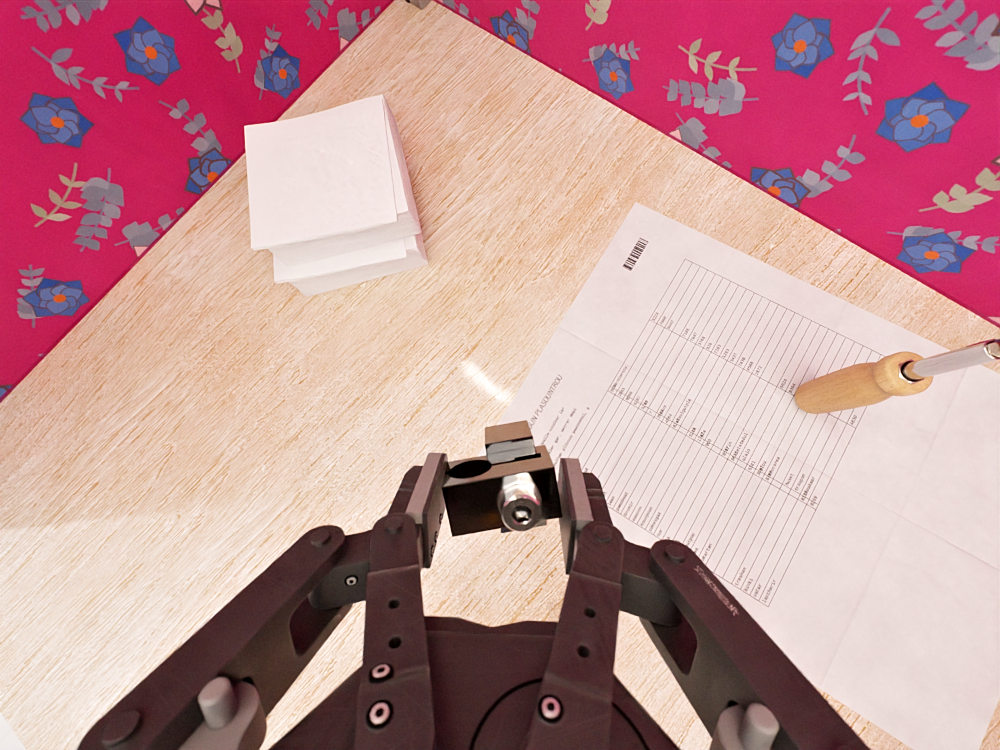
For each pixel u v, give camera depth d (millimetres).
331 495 378
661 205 408
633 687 326
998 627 313
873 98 286
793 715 76
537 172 428
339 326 412
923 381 254
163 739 72
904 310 367
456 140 444
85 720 357
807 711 77
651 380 374
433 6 485
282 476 386
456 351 396
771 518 342
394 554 109
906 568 326
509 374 387
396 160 361
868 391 278
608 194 416
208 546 378
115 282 443
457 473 157
